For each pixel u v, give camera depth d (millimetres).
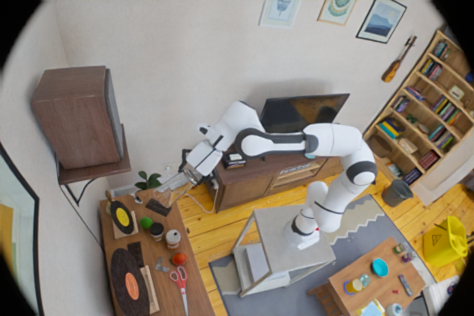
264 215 1308
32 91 527
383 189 2847
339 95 1802
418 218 2633
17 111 425
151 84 1303
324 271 1942
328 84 2022
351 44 1740
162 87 1350
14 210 334
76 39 941
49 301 378
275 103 1542
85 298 601
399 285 1516
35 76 556
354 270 1540
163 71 1274
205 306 905
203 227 1994
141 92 1313
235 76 1522
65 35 903
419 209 2747
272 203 2328
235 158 1769
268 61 1541
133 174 1828
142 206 1145
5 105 365
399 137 2943
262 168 1863
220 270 1775
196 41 1221
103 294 809
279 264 1132
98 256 906
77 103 518
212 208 2140
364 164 697
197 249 1854
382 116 2961
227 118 719
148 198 1183
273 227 1269
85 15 884
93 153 655
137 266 893
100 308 713
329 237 2190
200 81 1435
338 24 1508
